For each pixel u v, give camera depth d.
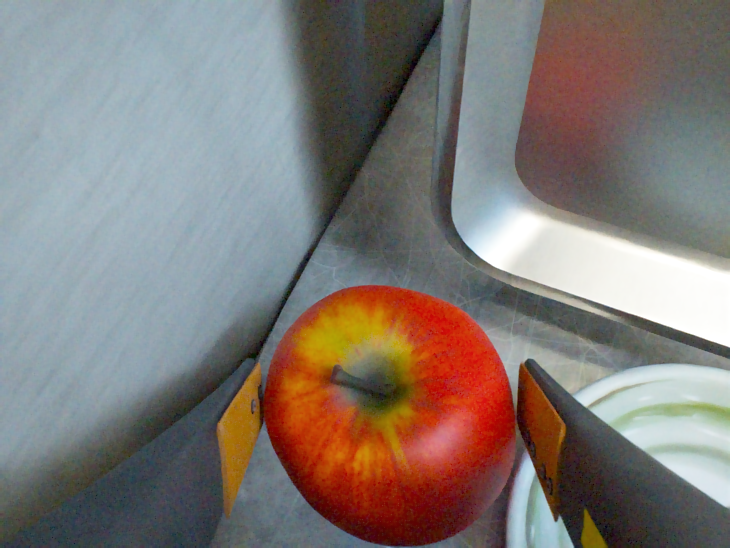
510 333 0.197
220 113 0.152
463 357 0.139
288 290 0.227
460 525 0.138
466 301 0.204
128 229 0.135
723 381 0.159
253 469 0.189
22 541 0.079
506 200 0.182
